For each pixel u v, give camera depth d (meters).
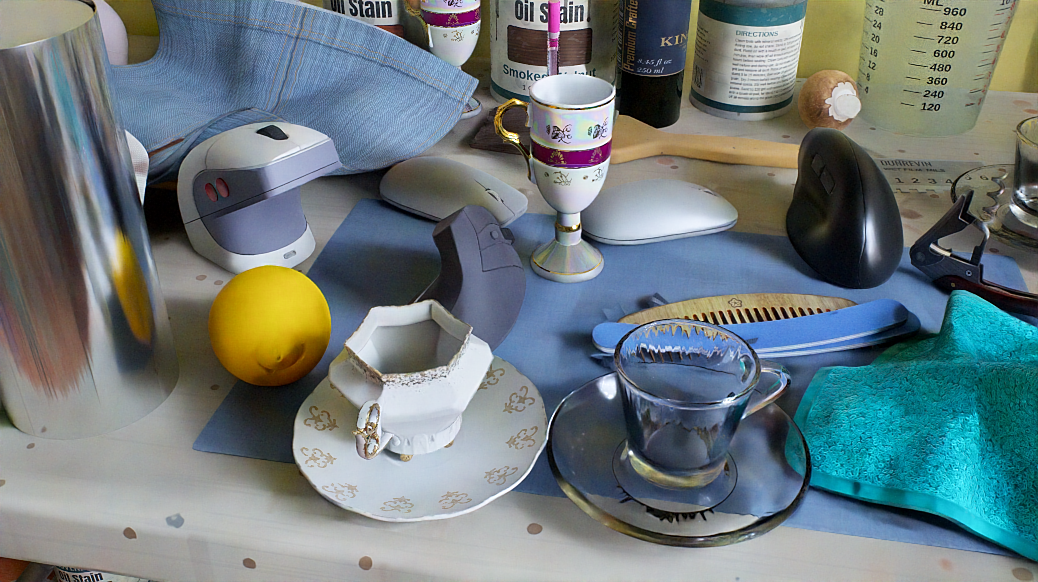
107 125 0.444
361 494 0.449
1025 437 0.437
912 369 0.474
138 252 0.479
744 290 0.606
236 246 0.614
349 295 0.602
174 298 0.601
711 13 0.792
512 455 0.467
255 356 0.492
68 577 1.257
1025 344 0.513
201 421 0.507
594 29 0.802
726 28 0.787
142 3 1.019
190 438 0.496
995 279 0.616
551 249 0.619
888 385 0.476
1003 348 0.515
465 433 0.487
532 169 0.587
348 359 0.446
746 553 0.434
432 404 0.429
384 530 0.445
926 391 0.462
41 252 0.440
